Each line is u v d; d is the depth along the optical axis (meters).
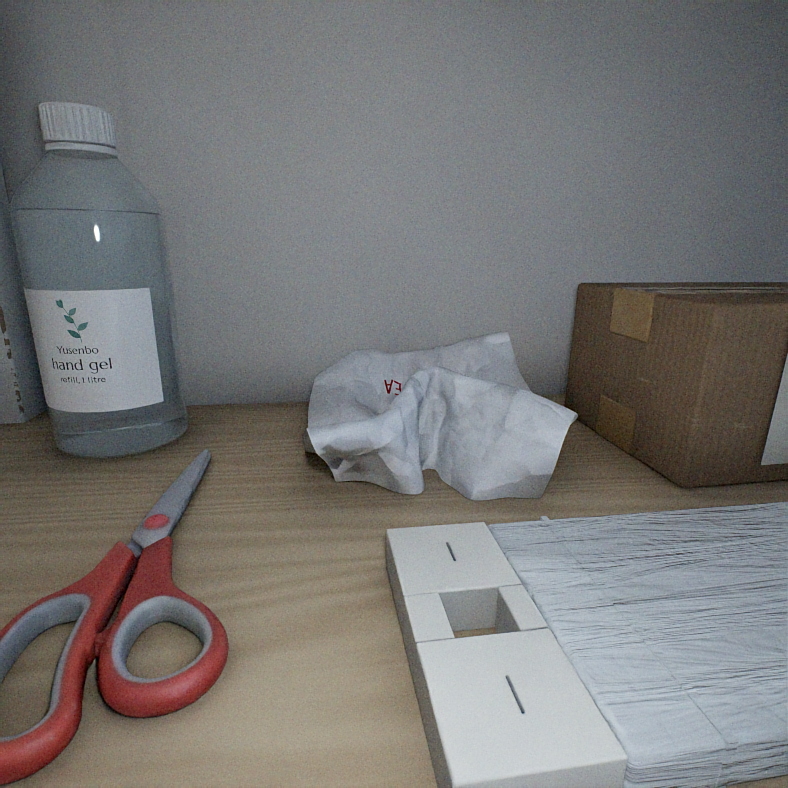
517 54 0.406
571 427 0.399
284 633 0.186
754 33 0.427
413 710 0.156
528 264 0.457
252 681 0.166
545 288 0.466
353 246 0.431
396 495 0.289
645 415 0.329
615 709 0.137
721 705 0.138
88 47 0.366
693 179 0.456
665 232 0.466
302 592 0.208
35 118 0.374
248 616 0.195
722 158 0.454
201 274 0.421
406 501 0.282
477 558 0.200
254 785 0.134
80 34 0.363
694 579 0.190
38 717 0.153
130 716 0.150
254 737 0.147
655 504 0.282
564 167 0.437
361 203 0.422
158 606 0.187
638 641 0.160
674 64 0.425
